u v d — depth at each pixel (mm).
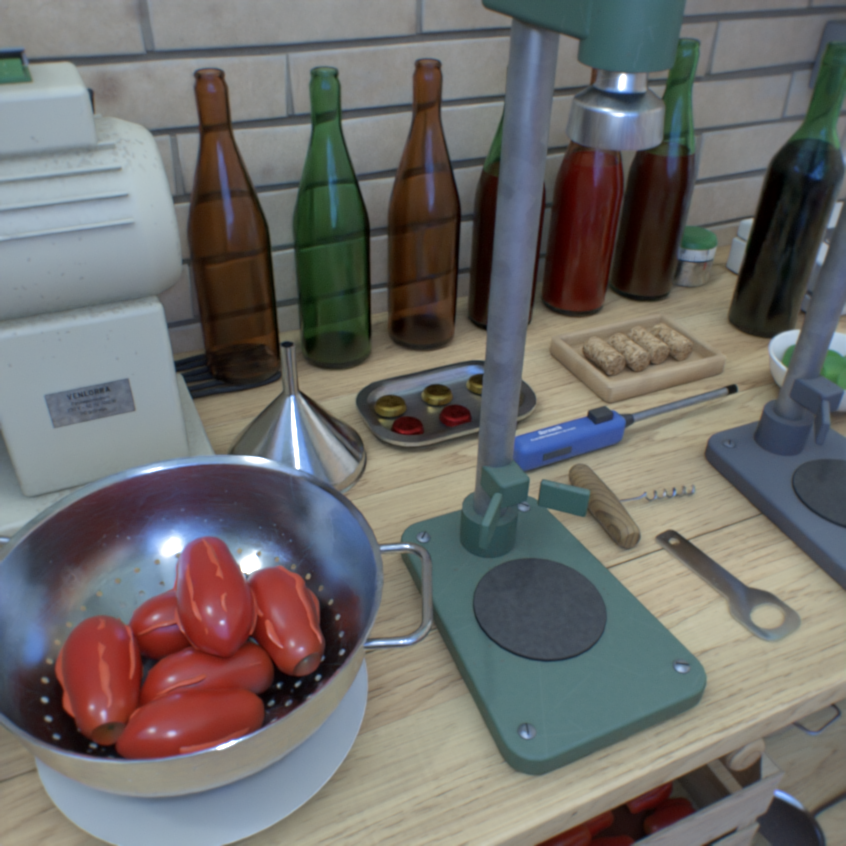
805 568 623
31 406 592
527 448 695
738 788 1200
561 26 357
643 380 803
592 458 730
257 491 540
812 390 664
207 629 451
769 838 1113
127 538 532
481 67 844
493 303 494
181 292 838
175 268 591
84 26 676
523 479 552
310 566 532
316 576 528
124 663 449
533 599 564
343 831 451
